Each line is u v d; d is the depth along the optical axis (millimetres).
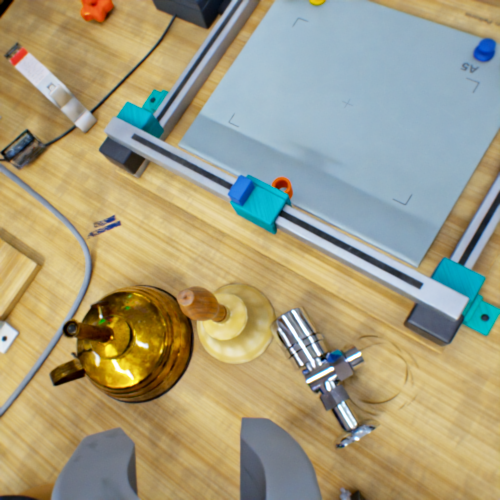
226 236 506
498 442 400
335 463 424
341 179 474
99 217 547
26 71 526
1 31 664
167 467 455
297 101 509
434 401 419
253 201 413
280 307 472
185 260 509
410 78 487
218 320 399
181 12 580
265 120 511
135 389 446
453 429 410
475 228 420
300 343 419
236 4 544
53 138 593
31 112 612
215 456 448
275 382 454
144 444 466
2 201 584
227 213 499
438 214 444
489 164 452
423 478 405
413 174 459
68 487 151
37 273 546
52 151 588
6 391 515
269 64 529
